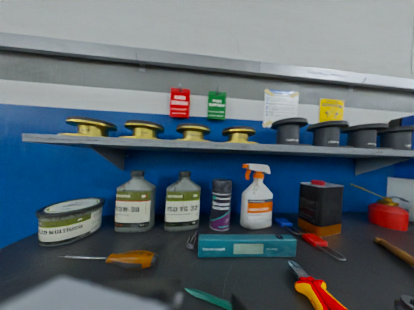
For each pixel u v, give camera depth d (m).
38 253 0.255
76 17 0.429
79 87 0.433
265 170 0.390
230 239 0.260
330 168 0.534
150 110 0.457
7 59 0.410
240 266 0.238
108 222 0.382
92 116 0.438
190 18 0.468
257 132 0.499
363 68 0.545
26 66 0.416
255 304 0.068
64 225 0.279
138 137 0.311
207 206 0.482
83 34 0.432
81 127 0.327
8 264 0.228
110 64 0.442
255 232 0.352
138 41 0.451
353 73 0.506
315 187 0.348
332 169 0.535
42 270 0.218
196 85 0.473
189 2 0.467
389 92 0.560
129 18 0.447
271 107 0.502
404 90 0.550
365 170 0.511
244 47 0.490
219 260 0.251
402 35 0.564
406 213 0.382
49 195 0.427
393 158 0.439
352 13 0.537
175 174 0.469
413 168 0.457
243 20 0.489
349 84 0.520
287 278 0.216
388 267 0.246
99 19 0.437
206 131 0.370
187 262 0.244
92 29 0.435
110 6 0.440
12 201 0.416
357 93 0.543
